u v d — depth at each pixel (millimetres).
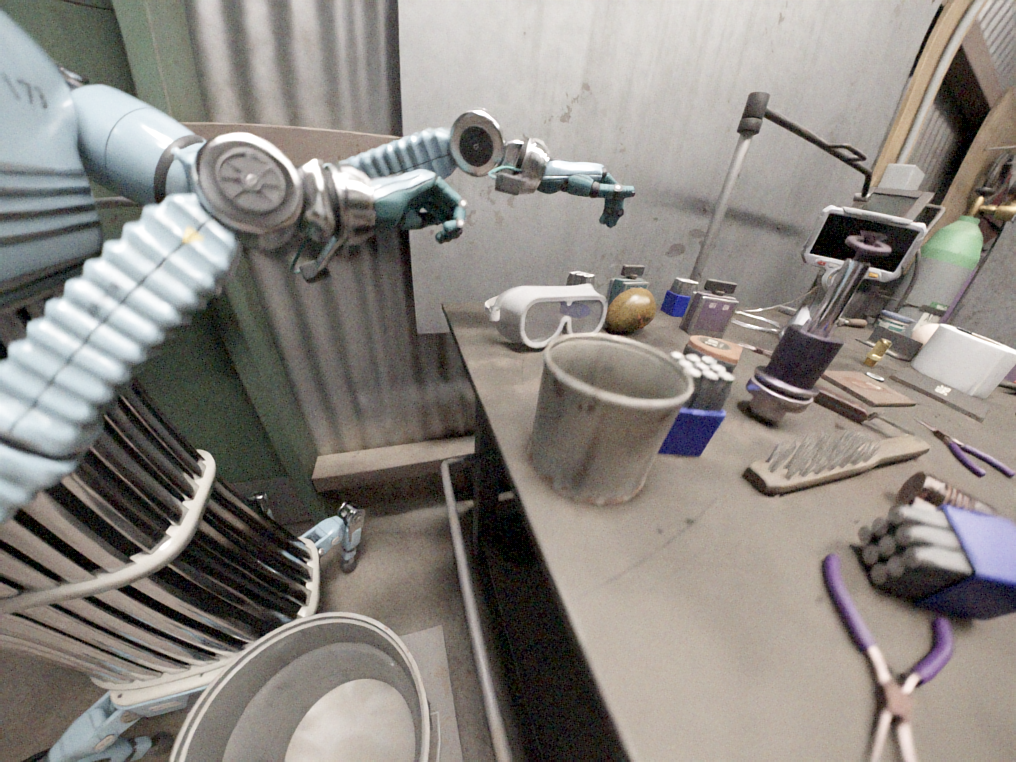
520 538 732
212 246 176
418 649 512
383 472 882
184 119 382
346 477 845
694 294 530
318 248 605
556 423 184
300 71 441
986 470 260
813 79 611
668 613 142
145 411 347
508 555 739
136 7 276
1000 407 430
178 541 339
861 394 380
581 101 514
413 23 386
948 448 294
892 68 648
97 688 511
